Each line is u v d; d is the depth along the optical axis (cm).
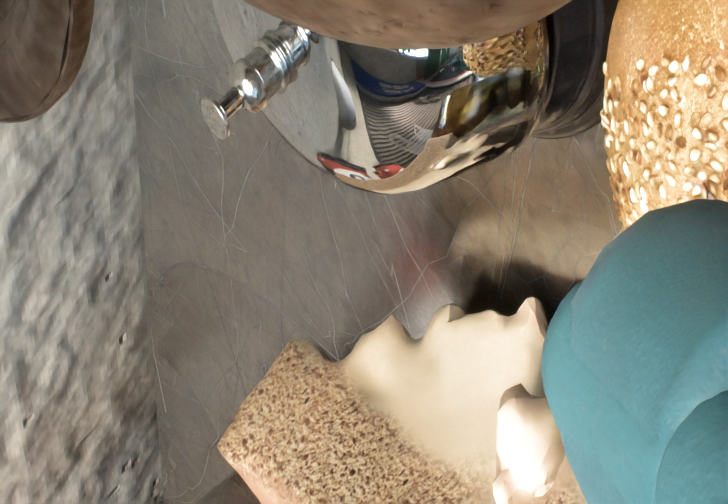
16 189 49.2
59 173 50.5
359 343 39.8
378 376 39.0
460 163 29.1
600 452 12.4
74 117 49.6
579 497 32.9
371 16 19.3
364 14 19.3
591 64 29.3
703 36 24.0
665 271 12.4
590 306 12.9
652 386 11.8
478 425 35.7
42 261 52.4
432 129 28.0
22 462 58.2
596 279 13.0
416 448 36.6
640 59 25.1
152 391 63.2
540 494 33.5
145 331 60.2
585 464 12.8
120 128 51.8
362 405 38.5
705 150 24.1
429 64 27.3
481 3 18.2
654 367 11.8
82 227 53.2
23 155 48.5
